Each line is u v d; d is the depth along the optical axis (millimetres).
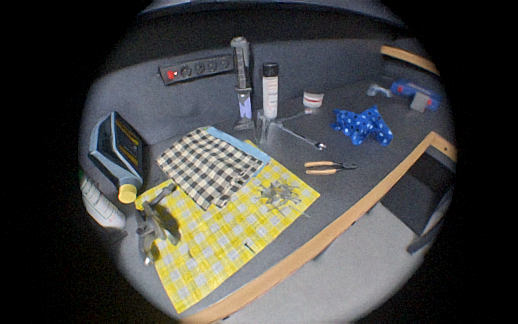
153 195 468
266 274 327
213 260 343
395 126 742
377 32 1012
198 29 519
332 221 410
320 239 380
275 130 718
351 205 442
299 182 502
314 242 375
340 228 398
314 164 547
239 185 465
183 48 529
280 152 610
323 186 493
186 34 509
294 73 852
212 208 439
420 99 838
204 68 574
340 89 1079
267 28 643
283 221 411
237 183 468
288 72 828
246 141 658
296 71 851
